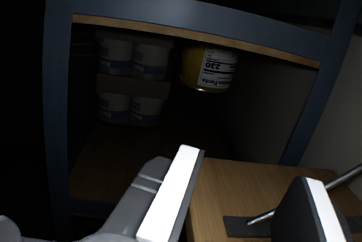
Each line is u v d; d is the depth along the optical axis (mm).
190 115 980
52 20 287
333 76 338
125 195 52
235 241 199
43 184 1657
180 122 903
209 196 249
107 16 292
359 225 227
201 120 954
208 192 255
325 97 354
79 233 1358
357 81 318
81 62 1790
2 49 1675
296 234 54
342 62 328
